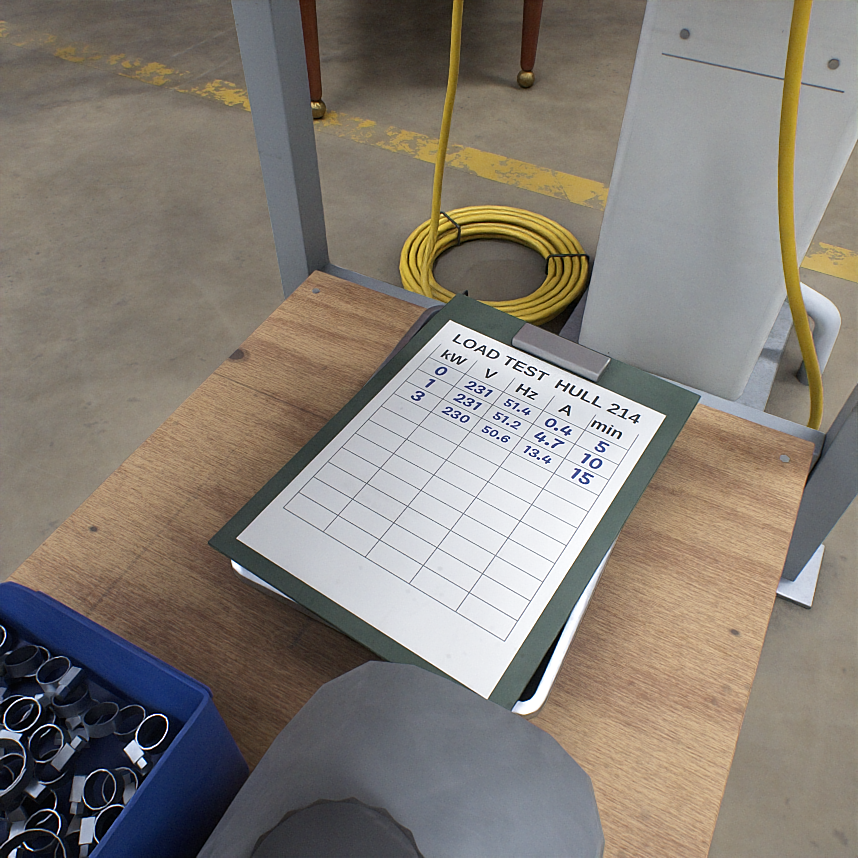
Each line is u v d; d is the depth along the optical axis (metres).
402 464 0.568
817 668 0.724
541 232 1.125
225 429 0.656
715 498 0.609
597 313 0.893
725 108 0.672
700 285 0.803
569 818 0.253
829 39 0.601
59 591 0.556
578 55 1.568
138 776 0.454
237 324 1.038
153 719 0.471
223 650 0.527
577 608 0.497
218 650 0.527
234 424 0.660
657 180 0.747
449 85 0.896
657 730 0.491
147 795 0.361
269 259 1.131
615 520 0.537
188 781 0.396
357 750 0.243
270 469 0.628
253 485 0.617
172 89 1.473
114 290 1.085
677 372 0.896
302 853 0.186
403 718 0.263
